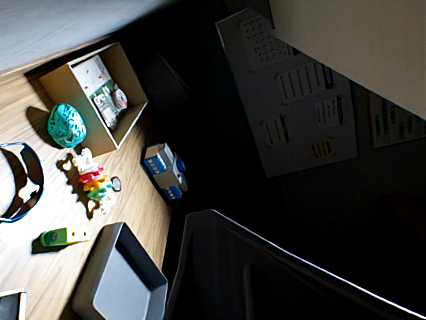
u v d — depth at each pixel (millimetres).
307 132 1742
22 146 465
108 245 544
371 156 1759
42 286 421
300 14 527
